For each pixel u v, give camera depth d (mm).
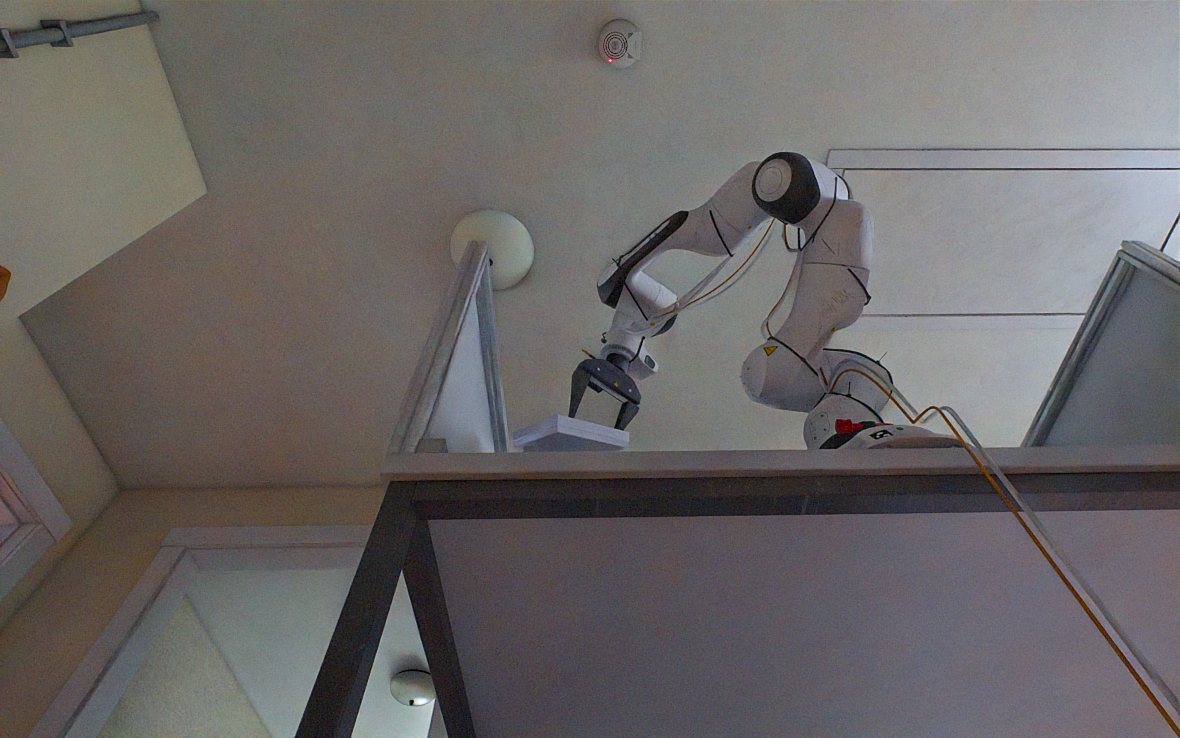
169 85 1948
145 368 2527
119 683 2218
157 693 3109
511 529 728
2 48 1354
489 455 697
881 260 2342
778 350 1036
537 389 2640
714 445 2845
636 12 1872
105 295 2342
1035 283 2416
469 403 1166
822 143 2103
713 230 1185
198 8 1835
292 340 2473
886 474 695
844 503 675
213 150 2060
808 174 1013
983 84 2014
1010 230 2290
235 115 2002
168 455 2787
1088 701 990
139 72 1820
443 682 850
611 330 1382
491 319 1260
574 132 2060
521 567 766
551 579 781
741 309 2452
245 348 2488
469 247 1167
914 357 2604
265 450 2786
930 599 827
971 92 2026
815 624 851
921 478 690
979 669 927
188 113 1995
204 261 2277
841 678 930
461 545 741
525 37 1901
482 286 1226
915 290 2418
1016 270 2382
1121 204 2247
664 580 788
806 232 1058
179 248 2246
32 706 2070
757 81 1989
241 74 1936
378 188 2145
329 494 2875
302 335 2461
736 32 1910
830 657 897
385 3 1841
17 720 2033
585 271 2341
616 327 1378
